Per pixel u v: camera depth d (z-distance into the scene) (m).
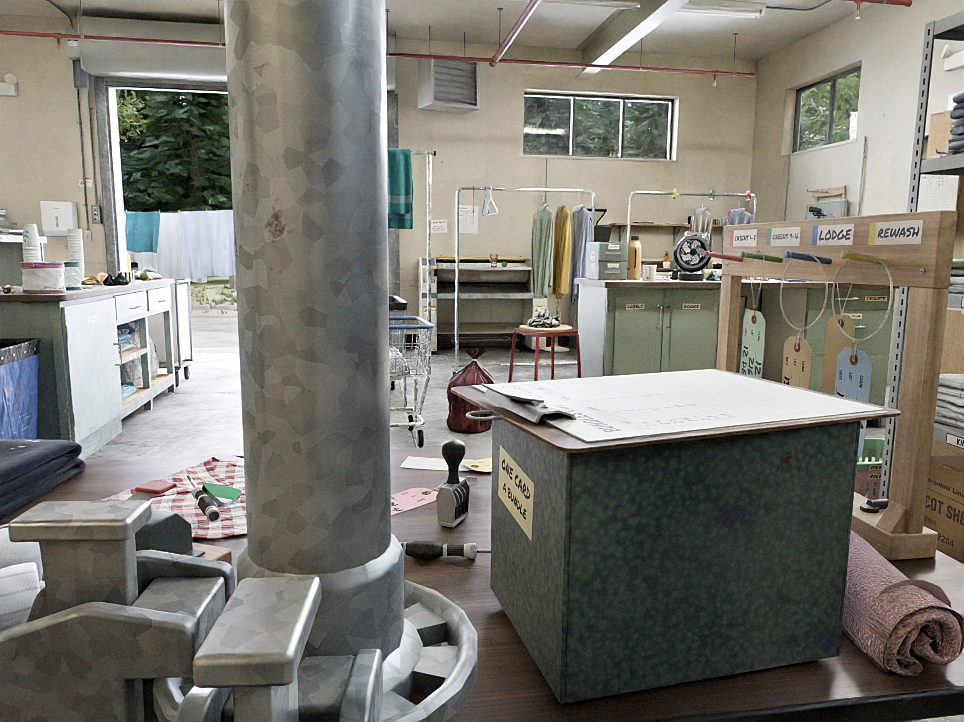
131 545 0.253
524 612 0.597
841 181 6.728
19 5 6.538
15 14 6.792
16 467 0.937
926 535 0.795
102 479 1.045
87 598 0.250
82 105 7.015
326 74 0.211
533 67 7.696
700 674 0.552
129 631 0.231
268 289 0.220
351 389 0.229
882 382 4.424
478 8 6.496
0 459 0.989
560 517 0.509
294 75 0.209
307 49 0.208
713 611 0.547
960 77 5.369
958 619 0.580
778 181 7.752
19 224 7.080
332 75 0.212
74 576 0.248
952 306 2.214
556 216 5.969
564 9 6.500
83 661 0.232
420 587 0.306
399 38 7.420
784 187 7.643
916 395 0.775
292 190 0.214
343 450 0.230
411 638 0.266
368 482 0.238
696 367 4.193
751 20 6.752
